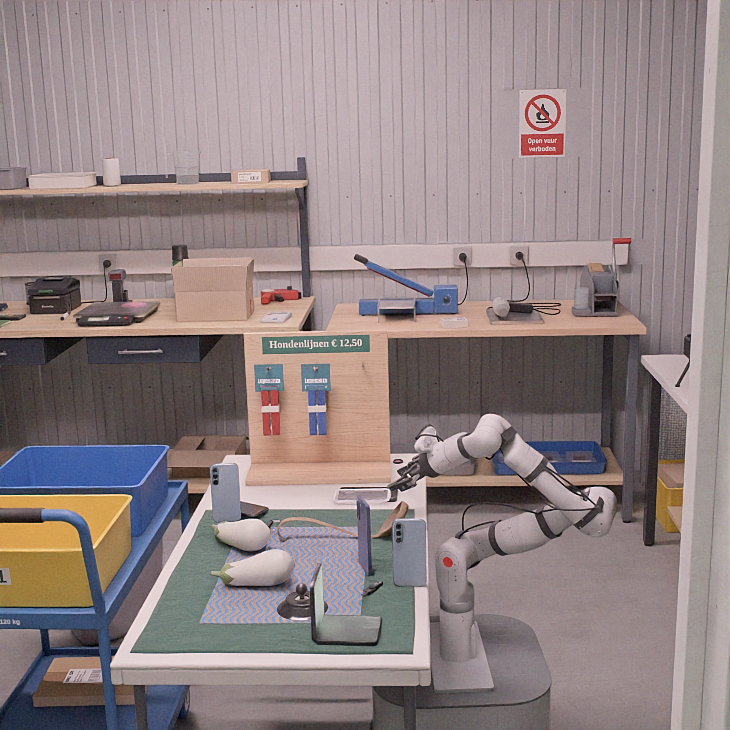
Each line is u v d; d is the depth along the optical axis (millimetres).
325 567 2278
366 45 4560
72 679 2861
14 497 2485
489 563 3990
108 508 2479
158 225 4800
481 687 2572
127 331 4145
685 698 661
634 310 4782
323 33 4556
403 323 4298
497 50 4538
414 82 4585
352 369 2850
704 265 597
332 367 2849
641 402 4892
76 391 5011
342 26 4546
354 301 4838
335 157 4679
